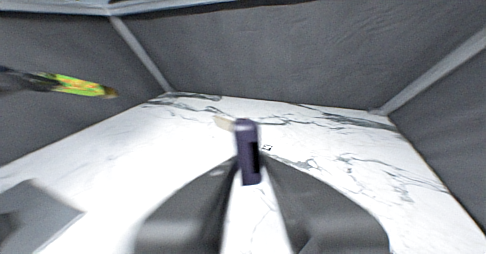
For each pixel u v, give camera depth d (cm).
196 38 60.8
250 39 54.5
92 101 64.8
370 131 54.0
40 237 28.9
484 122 31.9
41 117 52.7
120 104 76.0
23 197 36.5
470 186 30.8
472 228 27.7
